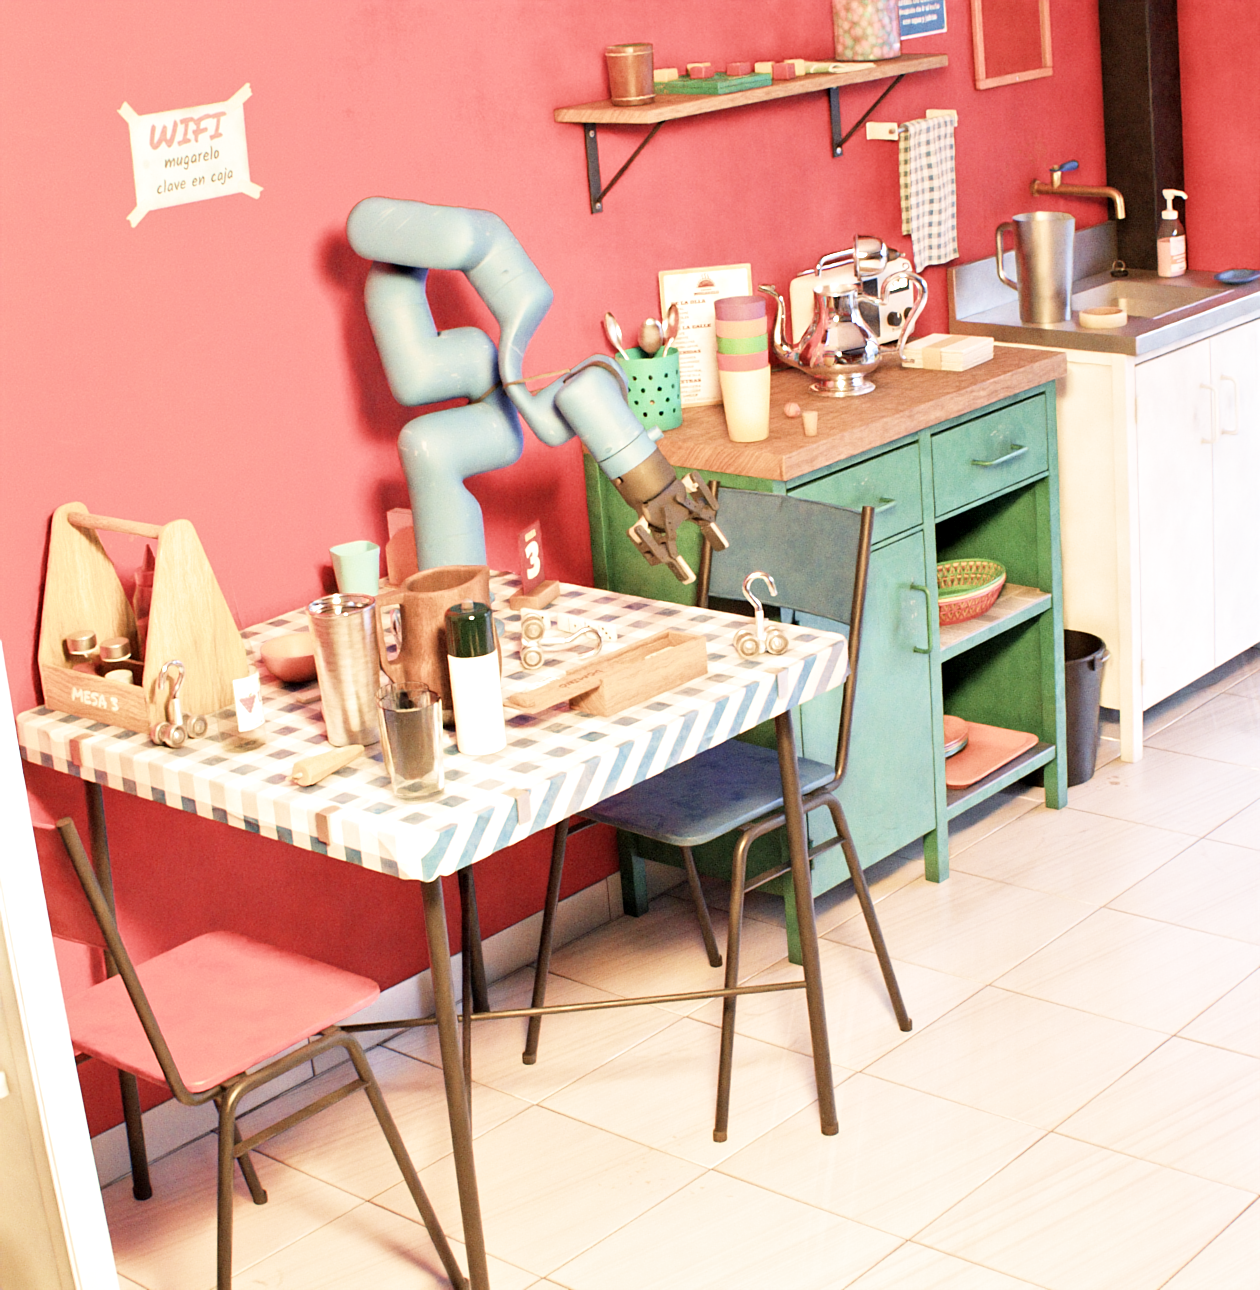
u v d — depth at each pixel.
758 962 4.104
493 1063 3.836
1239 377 4.884
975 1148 3.469
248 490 3.562
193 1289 3.265
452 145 3.752
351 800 2.898
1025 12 4.821
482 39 3.762
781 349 4.153
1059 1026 3.797
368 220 3.271
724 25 4.173
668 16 4.066
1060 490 4.747
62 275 3.260
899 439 4.048
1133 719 4.767
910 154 4.503
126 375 3.367
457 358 3.363
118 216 3.313
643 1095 3.702
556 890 3.774
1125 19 4.996
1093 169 5.103
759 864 4.094
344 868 3.819
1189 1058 3.659
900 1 4.524
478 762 2.985
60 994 2.695
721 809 3.555
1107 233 5.142
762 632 3.276
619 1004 3.459
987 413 4.424
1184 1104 3.529
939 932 4.155
